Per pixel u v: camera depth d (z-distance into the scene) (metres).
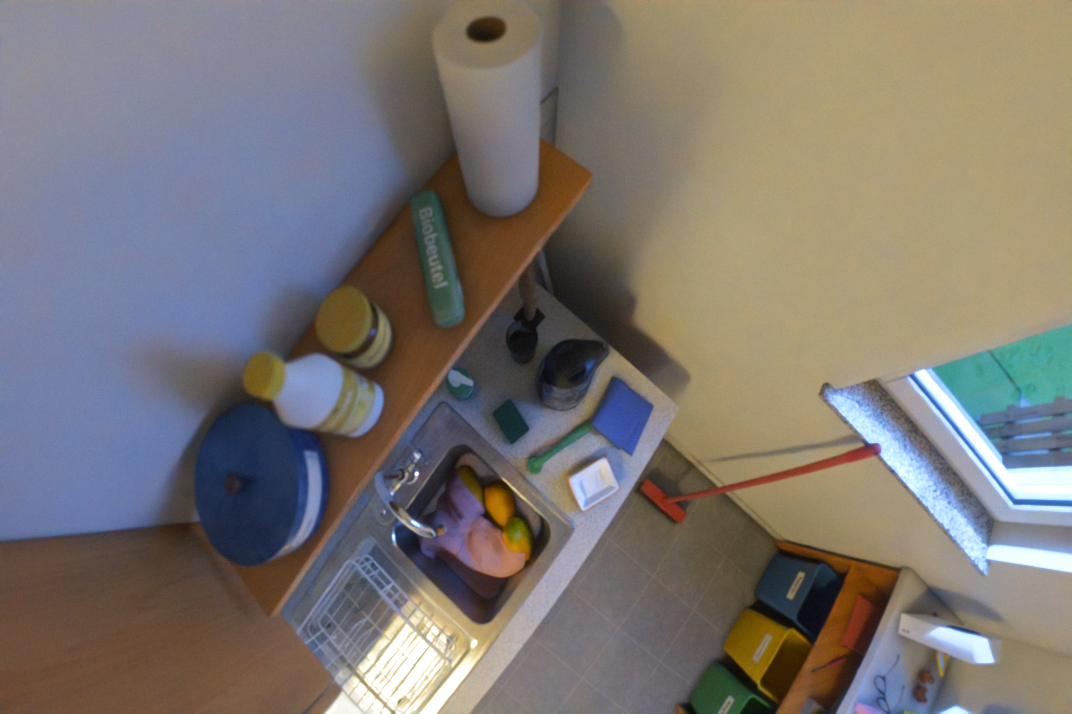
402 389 0.469
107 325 0.231
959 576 0.712
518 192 0.486
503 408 1.020
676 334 1.091
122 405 0.274
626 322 1.282
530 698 1.593
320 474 0.421
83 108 0.149
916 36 0.241
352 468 0.444
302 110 0.308
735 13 0.370
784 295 0.658
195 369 0.347
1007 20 0.172
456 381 0.900
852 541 1.119
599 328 1.497
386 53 0.348
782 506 1.407
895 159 0.340
